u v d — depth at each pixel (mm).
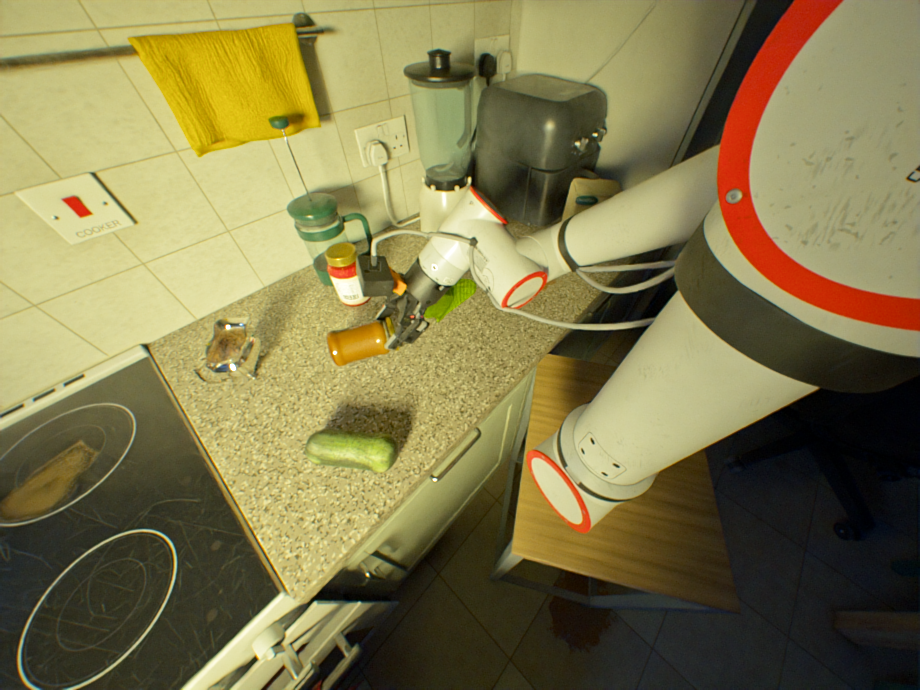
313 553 426
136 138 494
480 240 454
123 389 580
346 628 679
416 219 958
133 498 465
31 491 468
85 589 397
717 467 1395
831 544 1214
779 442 1322
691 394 199
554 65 917
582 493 369
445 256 496
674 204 298
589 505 369
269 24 537
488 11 821
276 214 701
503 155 853
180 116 481
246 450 513
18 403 556
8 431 526
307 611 467
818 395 994
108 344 601
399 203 931
